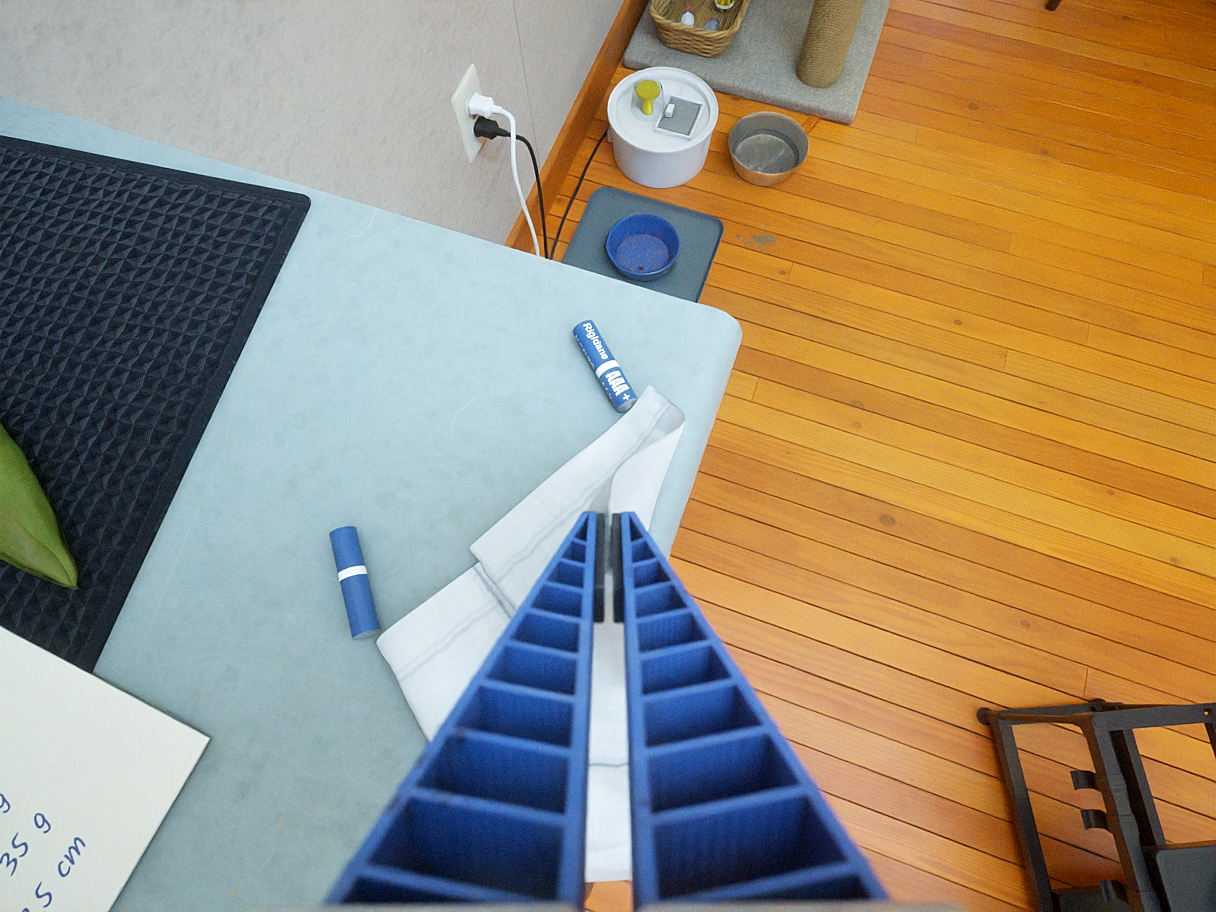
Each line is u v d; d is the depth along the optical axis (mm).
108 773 247
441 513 283
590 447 290
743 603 1096
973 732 1033
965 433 1190
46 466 289
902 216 1343
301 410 299
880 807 996
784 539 1130
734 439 1190
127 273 321
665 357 306
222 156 567
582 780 75
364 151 747
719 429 1196
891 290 1290
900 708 1041
